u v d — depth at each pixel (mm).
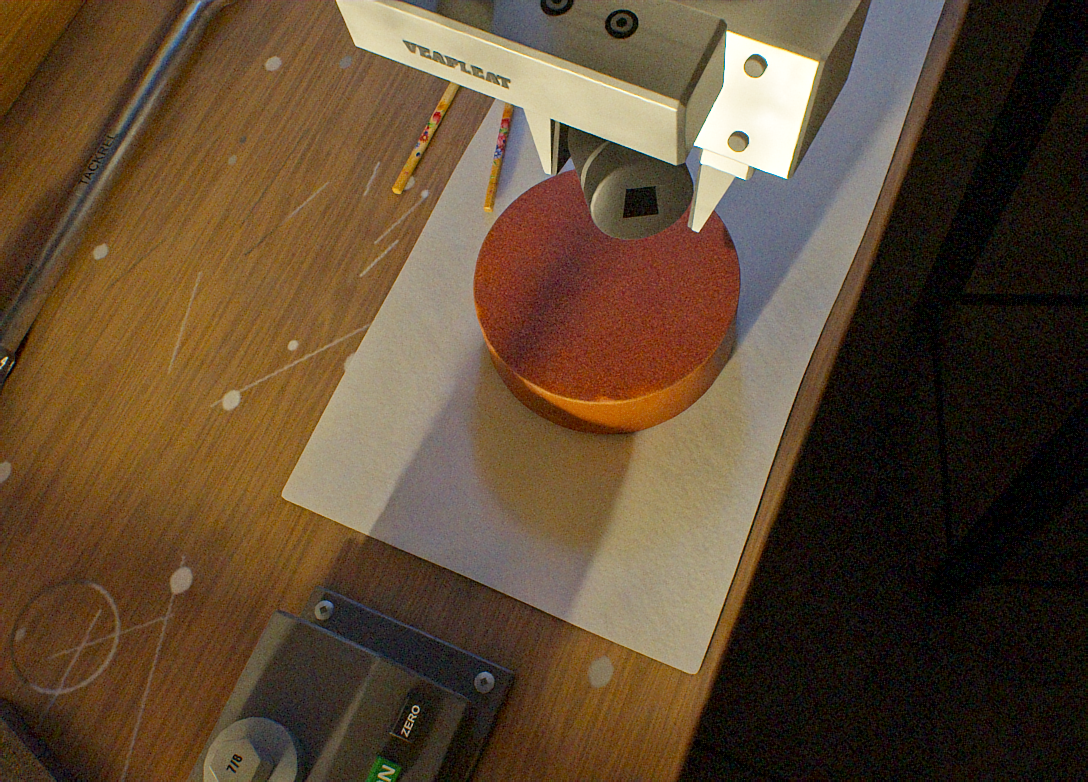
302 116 812
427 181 781
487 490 690
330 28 840
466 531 681
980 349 1673
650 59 243
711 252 677
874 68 779
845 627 1540
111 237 789
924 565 1561
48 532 709
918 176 1793
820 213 740
